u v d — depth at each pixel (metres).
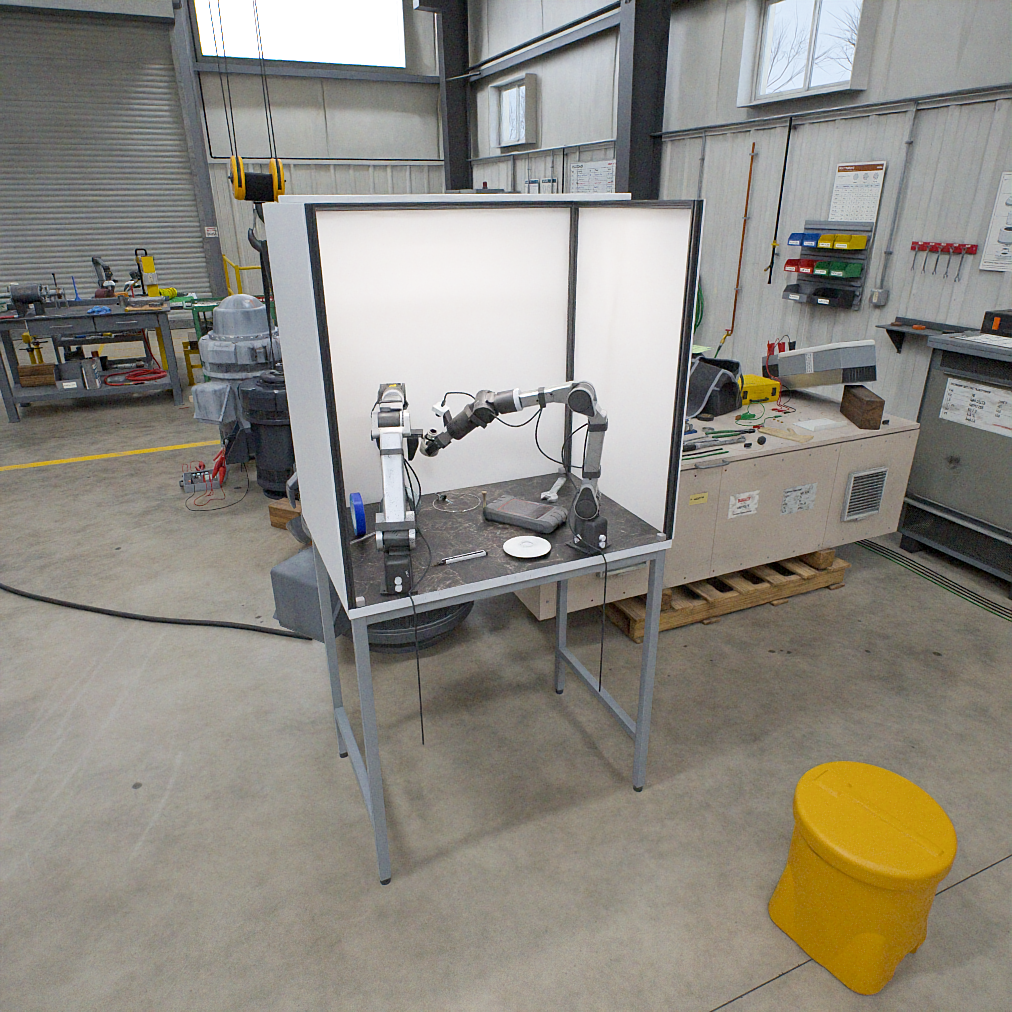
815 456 3.189
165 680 2.893
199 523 4.307
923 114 4.737
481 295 2.126
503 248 2.102
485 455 2.325
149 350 7.220
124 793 2.341
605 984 1.759
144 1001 1.731
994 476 3.374
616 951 1.836
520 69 9.943
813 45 5.592
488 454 2.328
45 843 2.161
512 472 2.389
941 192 4.708
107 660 3.023
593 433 1.799
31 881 2.040
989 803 2.272
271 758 2.483
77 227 10.018
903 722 2.625
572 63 8.709
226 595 3.515
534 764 2.446
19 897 1.993
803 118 5.581
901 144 4.899
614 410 2.136
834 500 3.347
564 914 1.932
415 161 11.705
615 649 3.066
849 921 1.693
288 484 2.794
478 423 1.845
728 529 3.135
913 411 5.160
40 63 9.273
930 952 1.826
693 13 6.703
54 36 9.238
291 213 1.416
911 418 5.183
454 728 2.616
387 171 11.451
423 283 2.045
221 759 2.480
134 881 2.037
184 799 2.315
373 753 1.834
